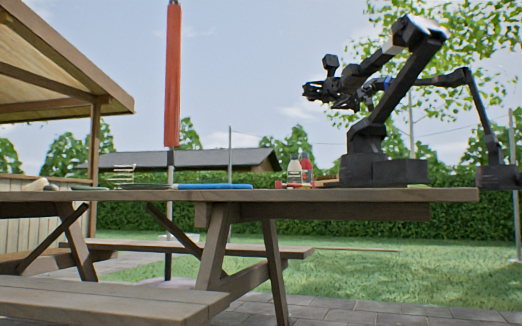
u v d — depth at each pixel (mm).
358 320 2431
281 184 1310
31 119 6205
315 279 3684
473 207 7546
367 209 1520
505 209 7455
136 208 9853
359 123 1032
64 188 4717
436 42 868
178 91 3331
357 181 972
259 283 1894
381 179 940
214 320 2425
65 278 3729
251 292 3176
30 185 2321
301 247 2319
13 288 1214
